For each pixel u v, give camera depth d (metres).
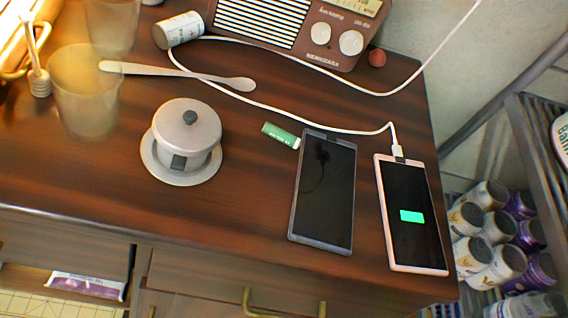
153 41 0.559
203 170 0.475
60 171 0.425
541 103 0.743
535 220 0.882
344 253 0.467
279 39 0.594
